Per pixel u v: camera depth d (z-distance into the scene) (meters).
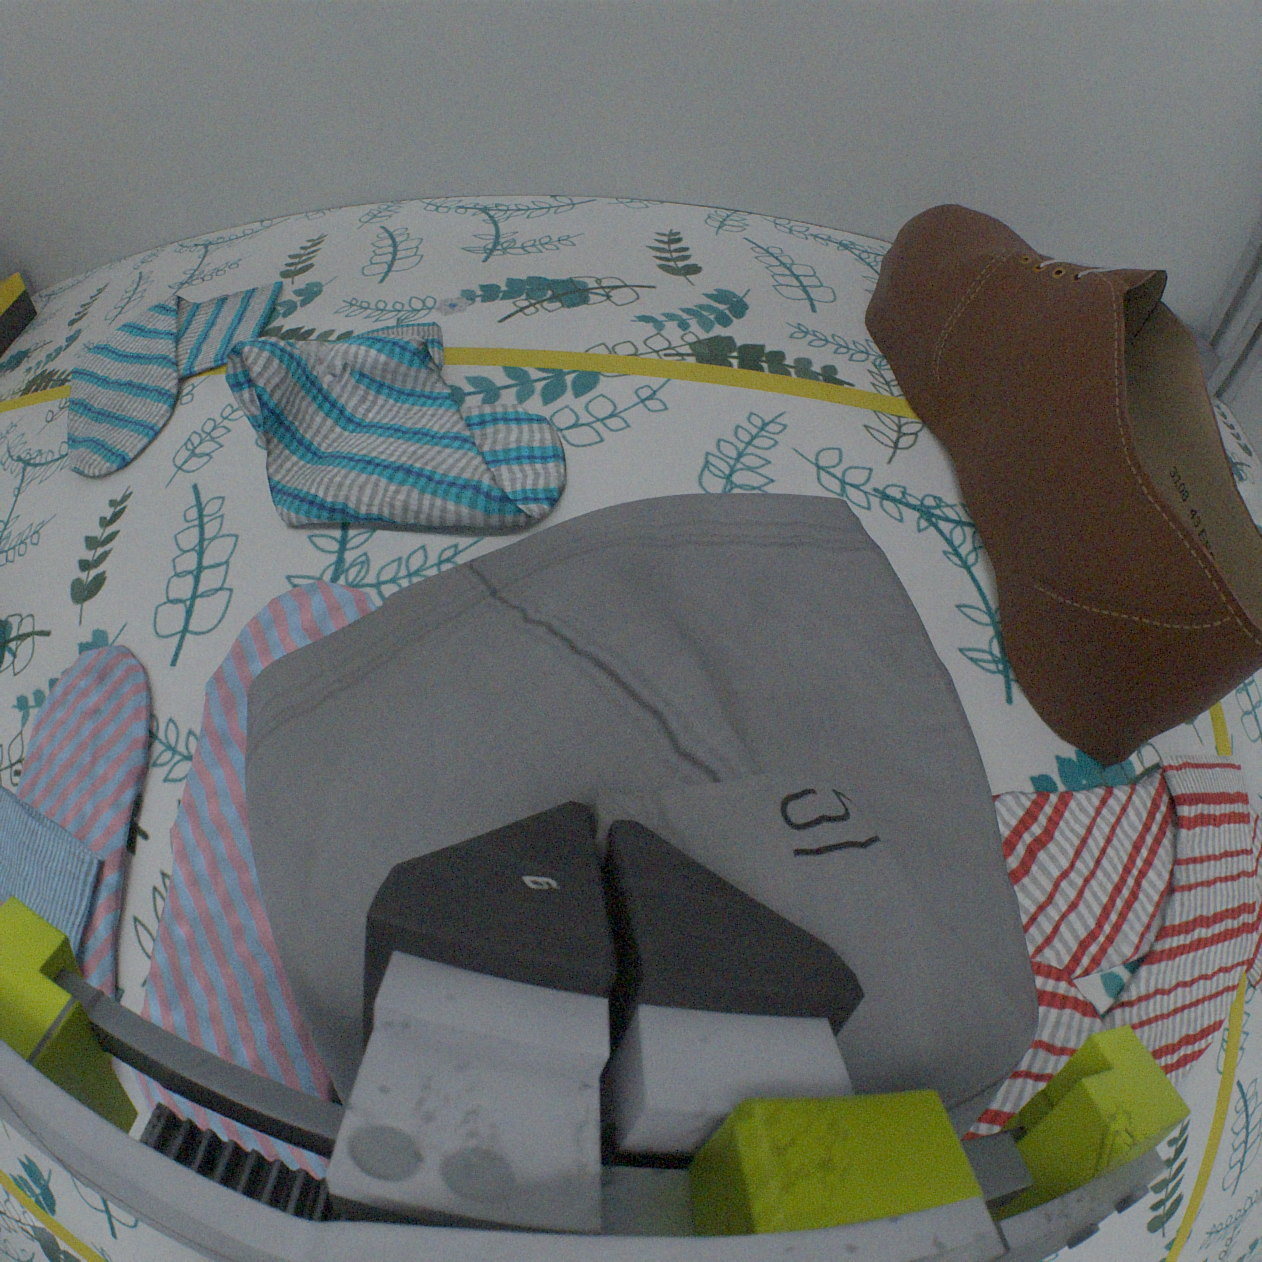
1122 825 0.155
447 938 0.056
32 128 0.183
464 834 0.119
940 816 0.156
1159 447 0.171
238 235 0.331
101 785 0.144
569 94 0.274
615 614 0.144
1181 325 0.134
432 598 0.175
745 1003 0.060
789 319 0.274
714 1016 0.059
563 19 0.228
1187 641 0.117
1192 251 0.252
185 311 0.271
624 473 0.218
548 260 0.292
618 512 0.206
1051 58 0.181
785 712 0.175
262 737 0.138
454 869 0.072
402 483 0.190
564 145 0.306
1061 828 0.154
